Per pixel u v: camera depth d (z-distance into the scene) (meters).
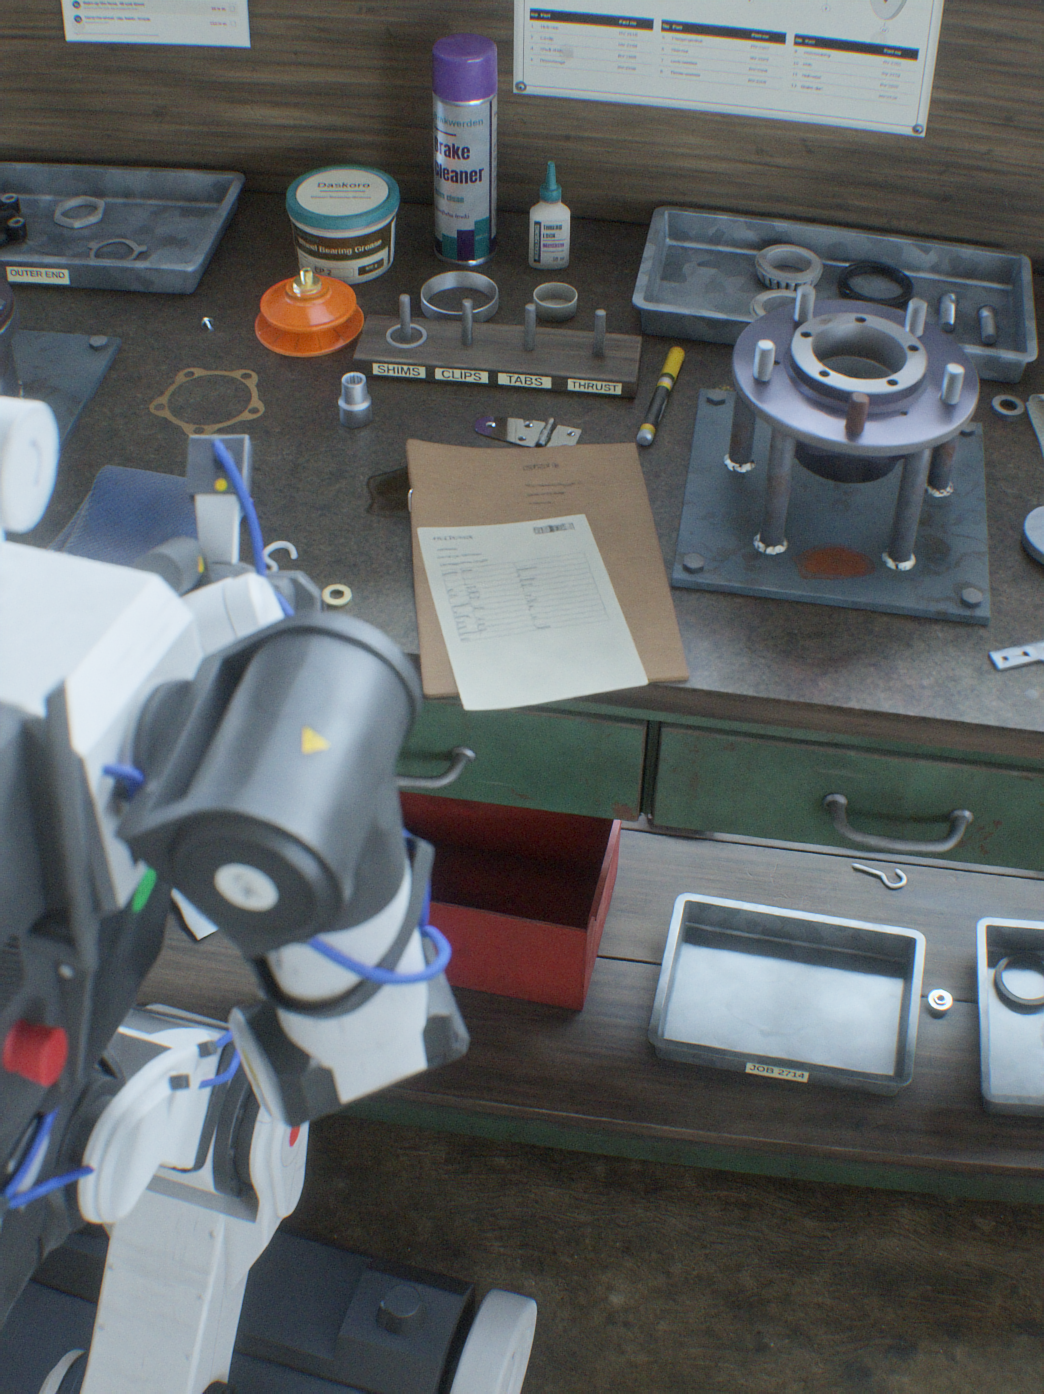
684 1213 2.099
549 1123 2.027
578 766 1.590
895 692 1.464
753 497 1.616
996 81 1.762
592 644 1.490
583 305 1.841
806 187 1.887
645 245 1.852
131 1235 1.563
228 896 0.893
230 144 1.956
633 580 1.544
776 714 1.477
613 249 1.918
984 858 1.592
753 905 2.165
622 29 1.792
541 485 1.631
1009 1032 2.086
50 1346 1.778
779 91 1.812
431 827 2.263
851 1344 1.976
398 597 1.532
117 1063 1.246
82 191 1.978
